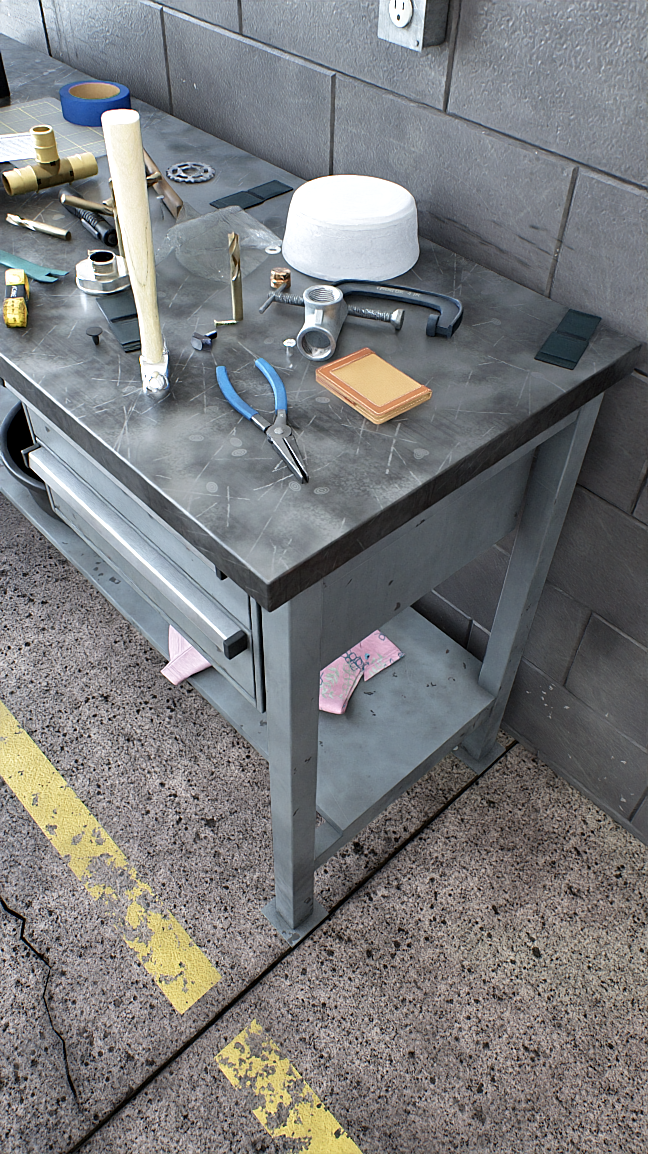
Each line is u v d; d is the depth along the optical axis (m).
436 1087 1.234
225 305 1.005
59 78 1.518
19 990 1.308
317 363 0.928
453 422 0.862
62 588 1.868
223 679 1.455
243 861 1.457
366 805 1.302
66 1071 1.235
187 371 0.911
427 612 1.641
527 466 1.107
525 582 1.237
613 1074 1.251
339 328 0.934
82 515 1.032
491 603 1.477
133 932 1.371
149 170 1.206
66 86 1.381
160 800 1.530
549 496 1.116
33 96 1.454
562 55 0.909
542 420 0.900
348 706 1.424
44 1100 1.210
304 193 1.064
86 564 1.629
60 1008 1.292
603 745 1.440
